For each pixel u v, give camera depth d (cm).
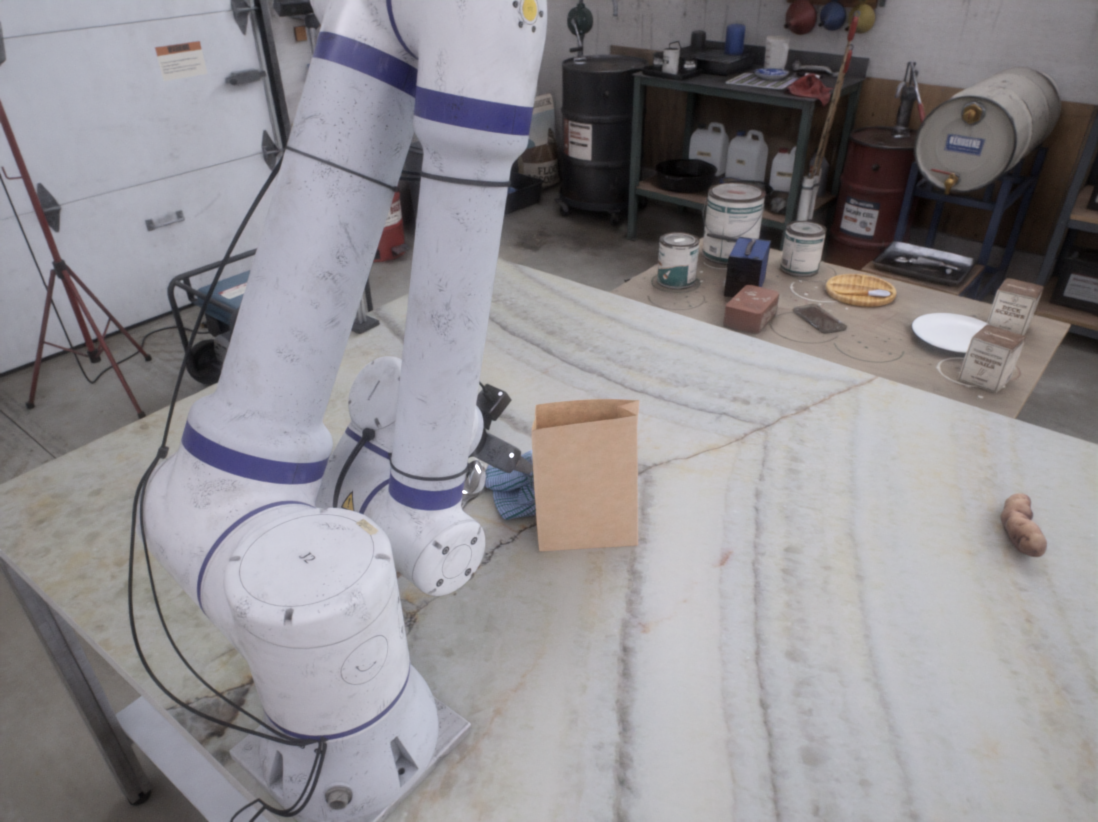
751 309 196.6
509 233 456.5
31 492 133.2
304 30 380.3
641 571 116.4
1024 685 99.5
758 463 137.4
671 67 388.0
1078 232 357.9
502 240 447.8
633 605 111.0
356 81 77.8
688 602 111.4
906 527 123.6
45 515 128.4
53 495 132.5
